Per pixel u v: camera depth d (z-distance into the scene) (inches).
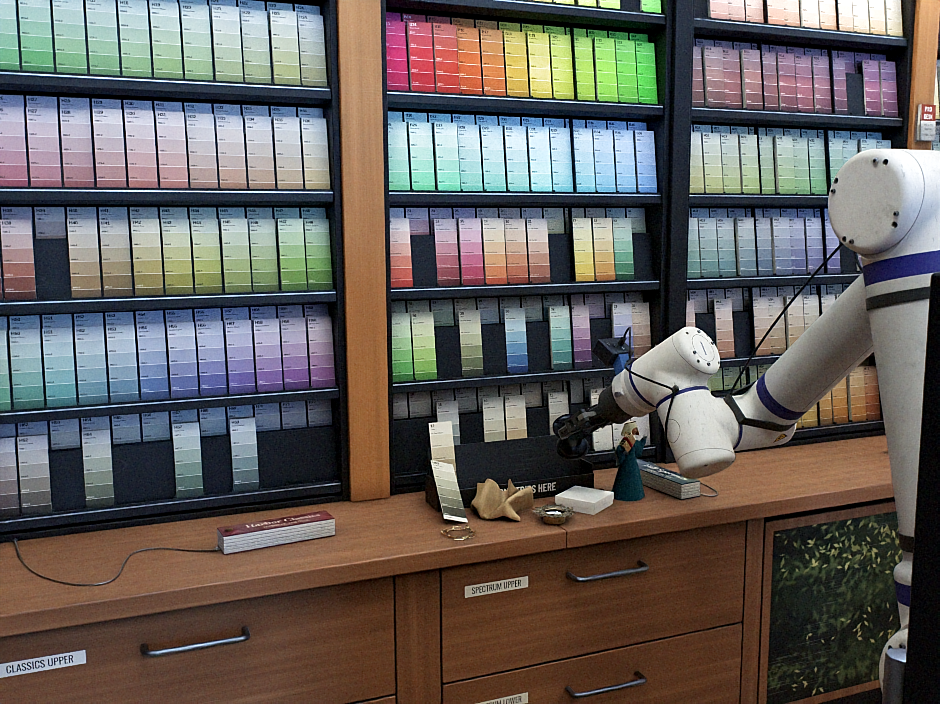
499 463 75.07
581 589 68.85
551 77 77.47
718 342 87.33
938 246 43.29
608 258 81.50
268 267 70.37
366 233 71.14
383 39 70.27
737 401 63.41
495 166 76.52
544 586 67.57
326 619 61.34
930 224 43.39
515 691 67.77
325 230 72.10
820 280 90.08
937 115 94.25
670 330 83.11
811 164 89.29
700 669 74.26
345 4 68.29
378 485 74.19
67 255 65.09
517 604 66.88
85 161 64.55
